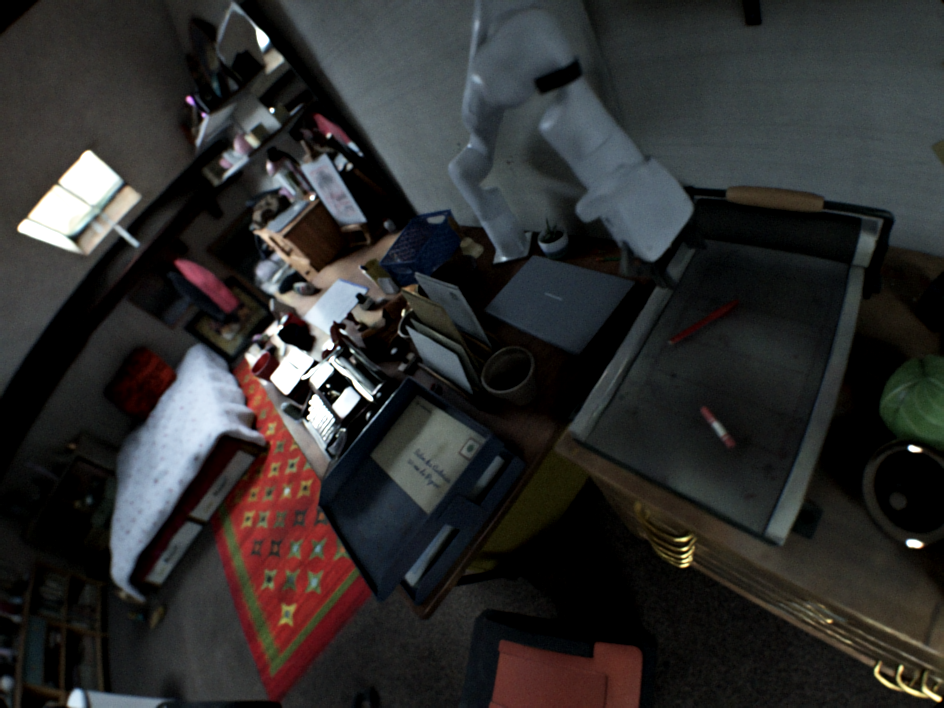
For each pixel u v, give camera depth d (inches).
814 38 13.26
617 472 20.01
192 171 97.83
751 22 14.73
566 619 42.25
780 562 13.54
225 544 81.35
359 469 29.26
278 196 77.56
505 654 27.73
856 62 12.59
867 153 15.63
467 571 52.20
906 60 10.56
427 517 21.57
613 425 20.50
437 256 48.31
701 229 22.35
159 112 69.16
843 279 17.85
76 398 111.07
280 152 64.57
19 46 28.89
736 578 24.57
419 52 31.64
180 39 56.22
